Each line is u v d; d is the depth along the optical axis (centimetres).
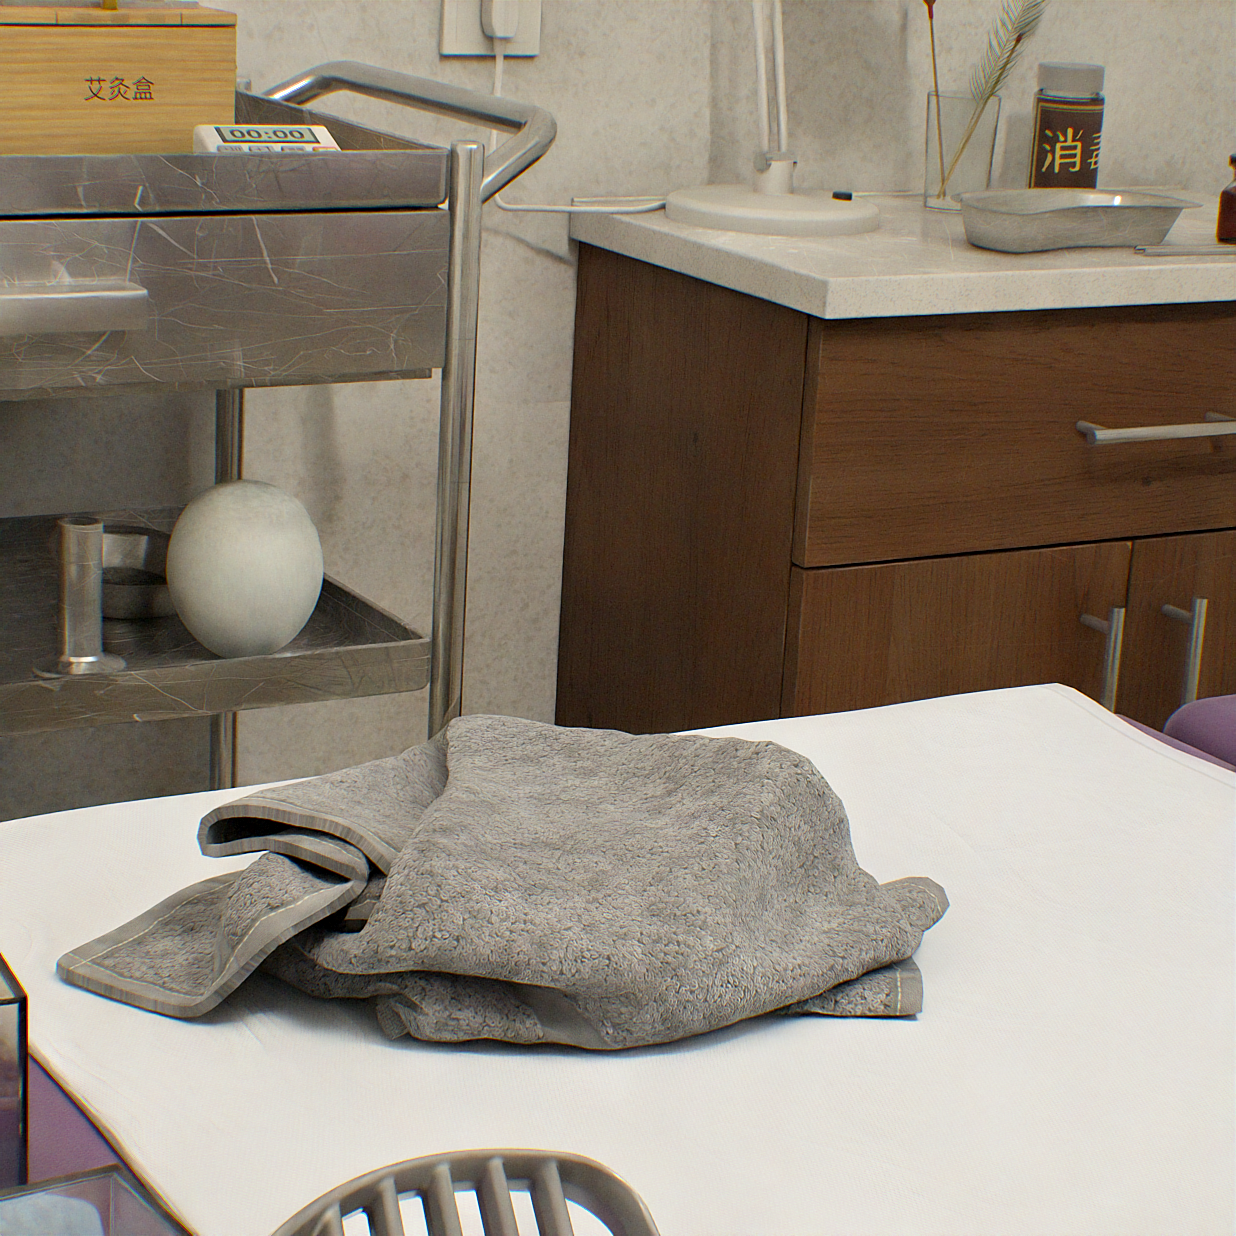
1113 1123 88.3
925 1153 85.6
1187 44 265.5
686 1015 90.6
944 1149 85.9
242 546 189.8
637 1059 90.9
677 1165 84.0
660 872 93.3
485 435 239.9
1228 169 271.8
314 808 95.6
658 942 90.6
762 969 92.2
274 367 181.5
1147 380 226.0
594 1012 90.7
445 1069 89.4
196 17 195.4
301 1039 90.9
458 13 227.7
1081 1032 94.8
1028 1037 94.2
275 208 178.8
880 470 215.5
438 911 89.6
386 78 208.4
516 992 91.4
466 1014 90.0
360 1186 62.2
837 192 233.3
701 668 228.2
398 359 185.6
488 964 89.1
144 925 97.5
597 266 236.8
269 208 178.5
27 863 102.3
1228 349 229.3
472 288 186.5
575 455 242.9
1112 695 226.9
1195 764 122.2
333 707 239.5
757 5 230.3
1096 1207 82.9
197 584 190.7
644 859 93.9
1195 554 233.3
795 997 93.4
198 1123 85.0
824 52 246.4
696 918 91.8
